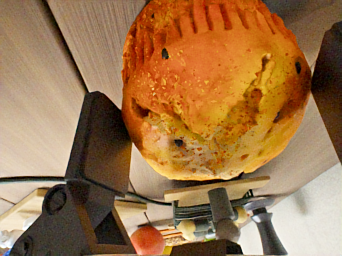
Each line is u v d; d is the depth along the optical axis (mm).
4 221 301
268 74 67
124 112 92
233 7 77
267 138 82
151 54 80
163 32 82
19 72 121
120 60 123
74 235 65
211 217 384
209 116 71
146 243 462
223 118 70
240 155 83
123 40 113
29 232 79
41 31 104
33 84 129
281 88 71
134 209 343
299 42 130
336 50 62
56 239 67
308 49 136
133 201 345
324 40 69
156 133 80
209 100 69
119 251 73
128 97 85
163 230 588
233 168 90
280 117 79
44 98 139
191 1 83
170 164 90
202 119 72
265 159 95
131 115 86
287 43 74
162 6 91
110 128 94
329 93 72
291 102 80
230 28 72
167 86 72
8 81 125
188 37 72
